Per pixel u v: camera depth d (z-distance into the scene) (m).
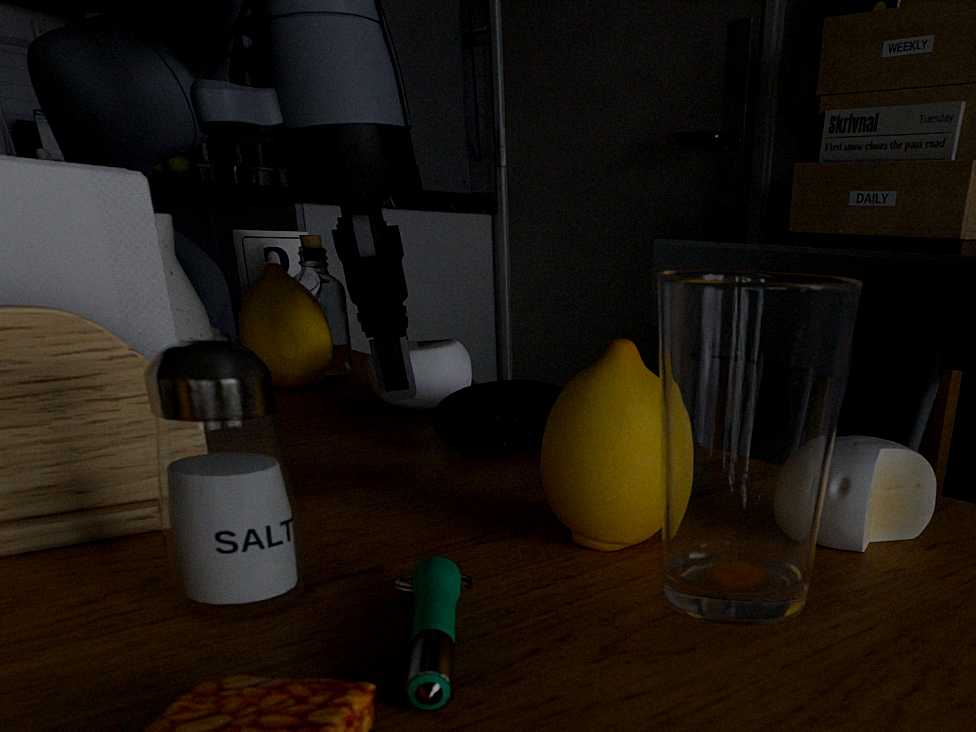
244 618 0.307
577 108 2.432
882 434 2.045
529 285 2.736
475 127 2.737
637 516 0.362
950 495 1.967
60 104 0.712
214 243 2.771
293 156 0.553
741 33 2.043
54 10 3.636
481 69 2.658
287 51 0.530
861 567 0.377
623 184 2.384
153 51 0.723
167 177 2.992
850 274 0.729
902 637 0.314
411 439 0.551
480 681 0.272
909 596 0.350
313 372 0.663
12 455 0.345
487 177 2.755
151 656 0.279
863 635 0.314
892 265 0.700
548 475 0.365
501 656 0.288
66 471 0.358
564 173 2.522
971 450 1.911
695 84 2.158
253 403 0.289
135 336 0.378
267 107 0.543
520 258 2.734
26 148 3.623
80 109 0.707
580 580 0.351
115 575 0.336
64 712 0.249
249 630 0.298
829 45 1.794
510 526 0.407
